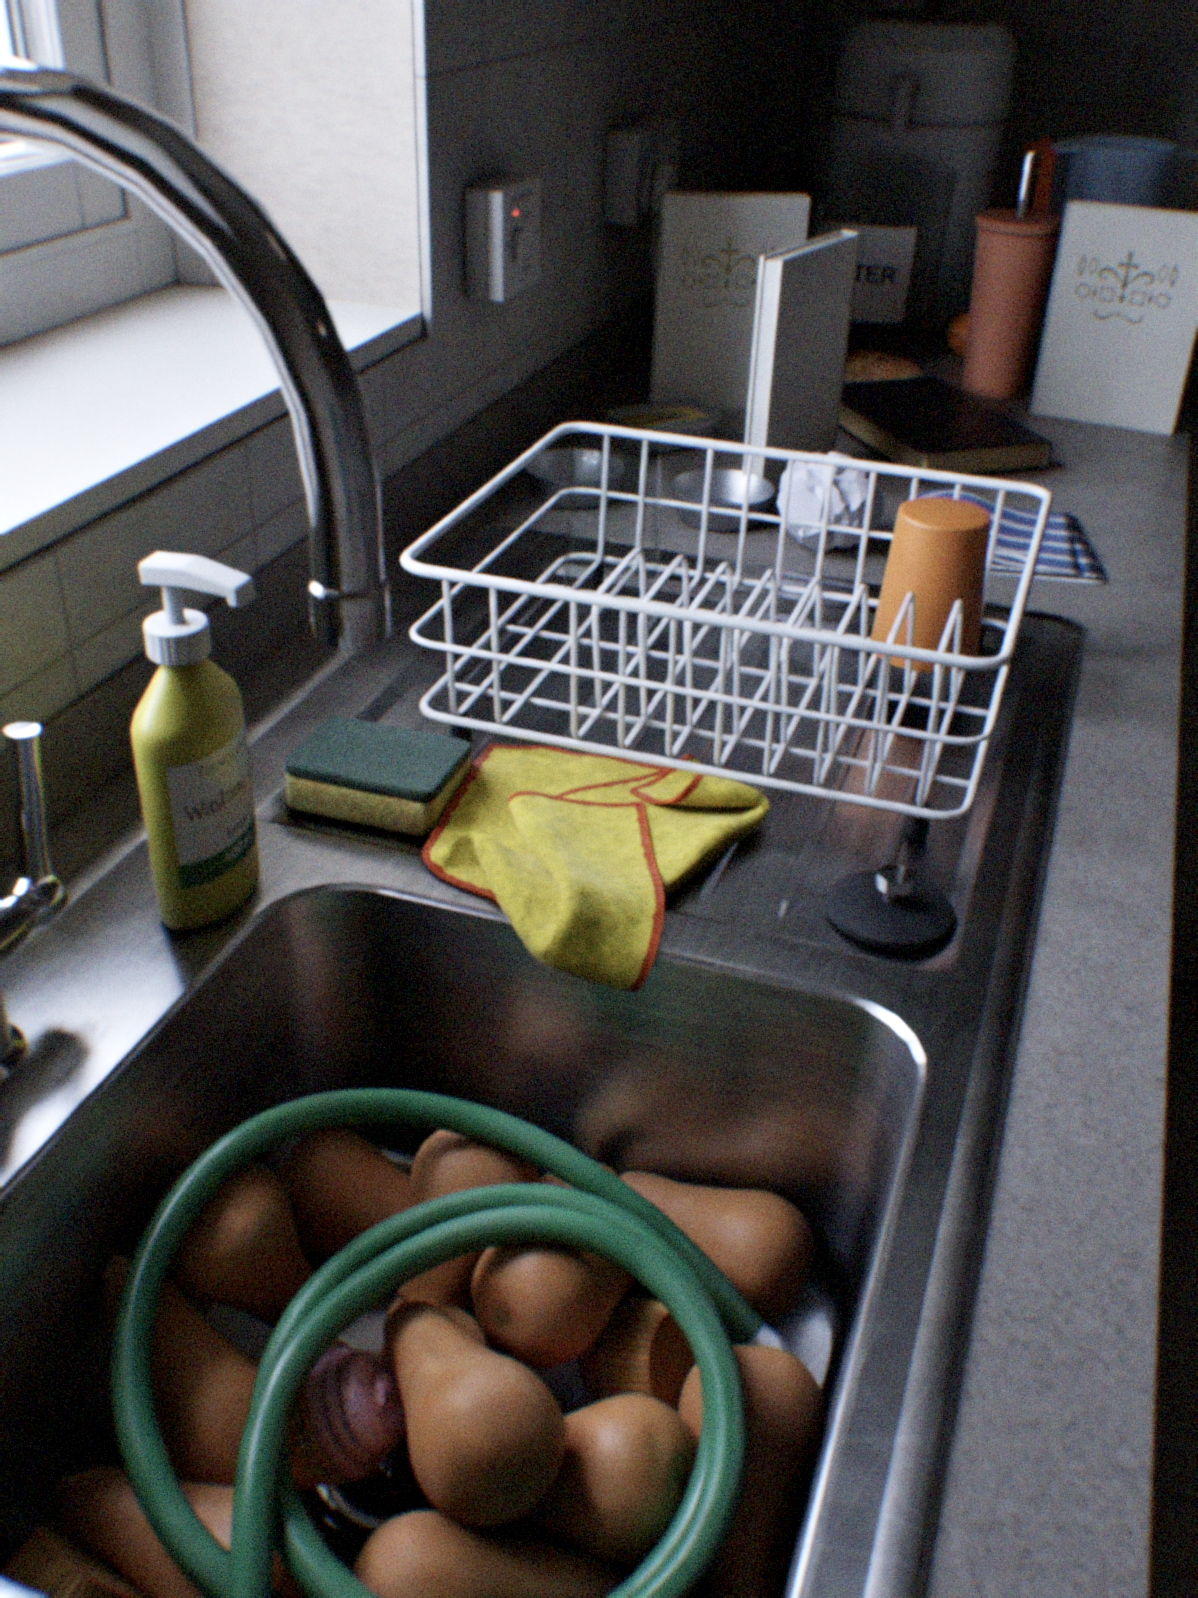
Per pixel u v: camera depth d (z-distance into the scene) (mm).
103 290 1173
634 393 1615
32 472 865
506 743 967
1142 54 2135
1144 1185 647
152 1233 680
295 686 1007
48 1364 668
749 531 1283
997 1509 516
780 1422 674
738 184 2033
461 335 1272
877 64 1721
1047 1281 601
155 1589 623
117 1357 647
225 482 968
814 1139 792
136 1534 632
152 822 740
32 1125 654
